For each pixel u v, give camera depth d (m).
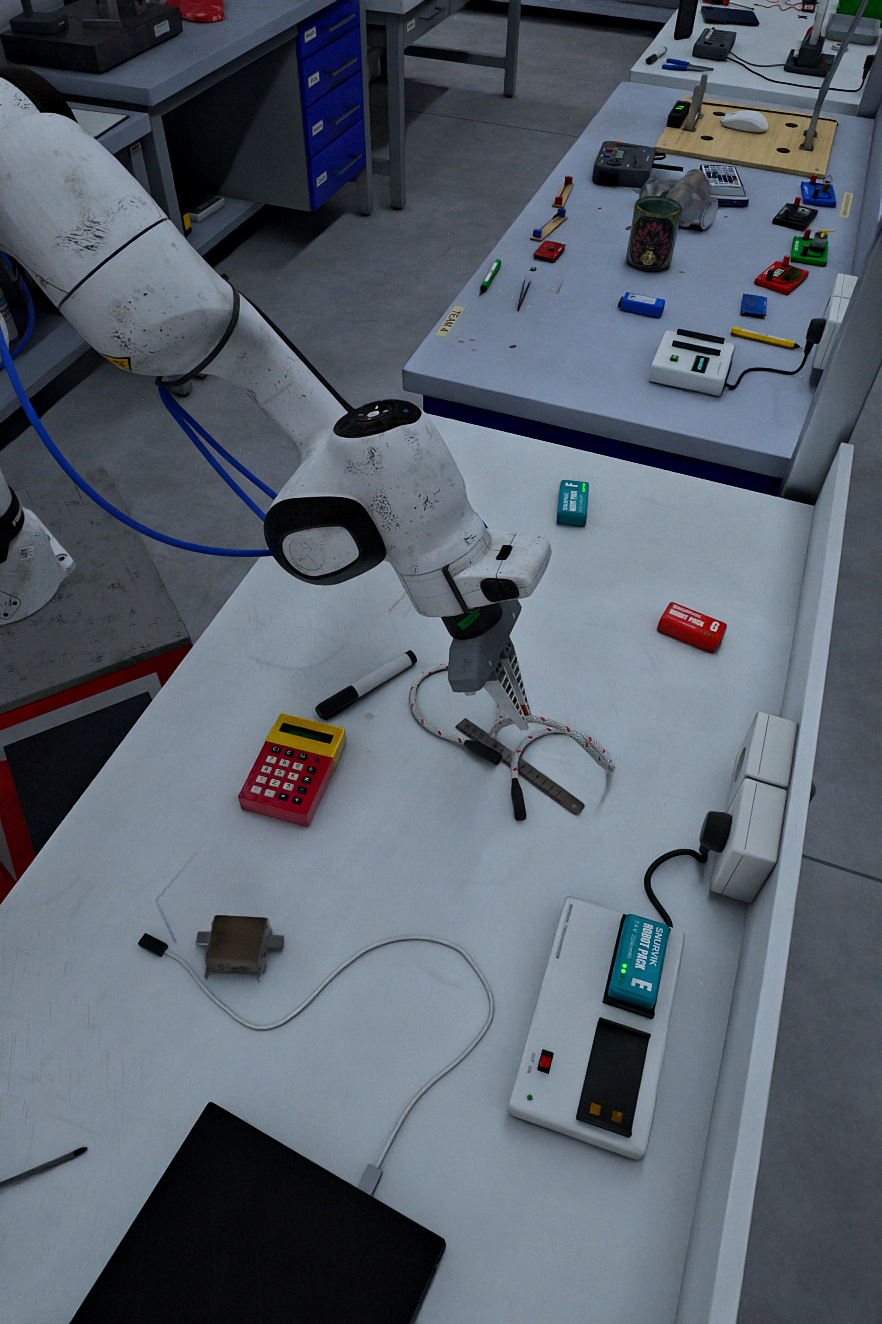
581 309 1.628
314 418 0.815
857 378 1.146
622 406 1.429
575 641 1.100
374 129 4.325
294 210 3.714
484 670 0.799
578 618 1.125
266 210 3.710
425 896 0.878
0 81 0.678
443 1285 0.672
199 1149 0.707
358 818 0.934
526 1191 0.714
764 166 2.068
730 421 1.409
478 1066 0.776
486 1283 0.673
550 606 1.138
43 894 0.871
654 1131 0.744
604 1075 0.742
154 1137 0.734
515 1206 0.707
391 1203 0.707
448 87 4.741
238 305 0.715
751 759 0.868
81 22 2.357
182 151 3.253
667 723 1.021
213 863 0.897
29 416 0.616
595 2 5.402
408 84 4.761
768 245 1.815
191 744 0.990
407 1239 0.670
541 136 4.306
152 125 2.305
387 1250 0.665
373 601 1.138
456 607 0.769
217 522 2.433
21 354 2.601
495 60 4.546
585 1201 0.710
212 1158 0.703
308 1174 0.698
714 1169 0.682
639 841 0.922
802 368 1.514
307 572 0.767
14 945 0.837
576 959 0.809
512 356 1.519
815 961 1.666
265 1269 0.656
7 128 0.614
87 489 0.642
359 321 3.135
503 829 0.929
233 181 3.269
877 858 1.808
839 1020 1.595
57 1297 0.661
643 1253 0.687
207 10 2.608
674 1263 0.683
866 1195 1.414
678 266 1.746
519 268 1.726
